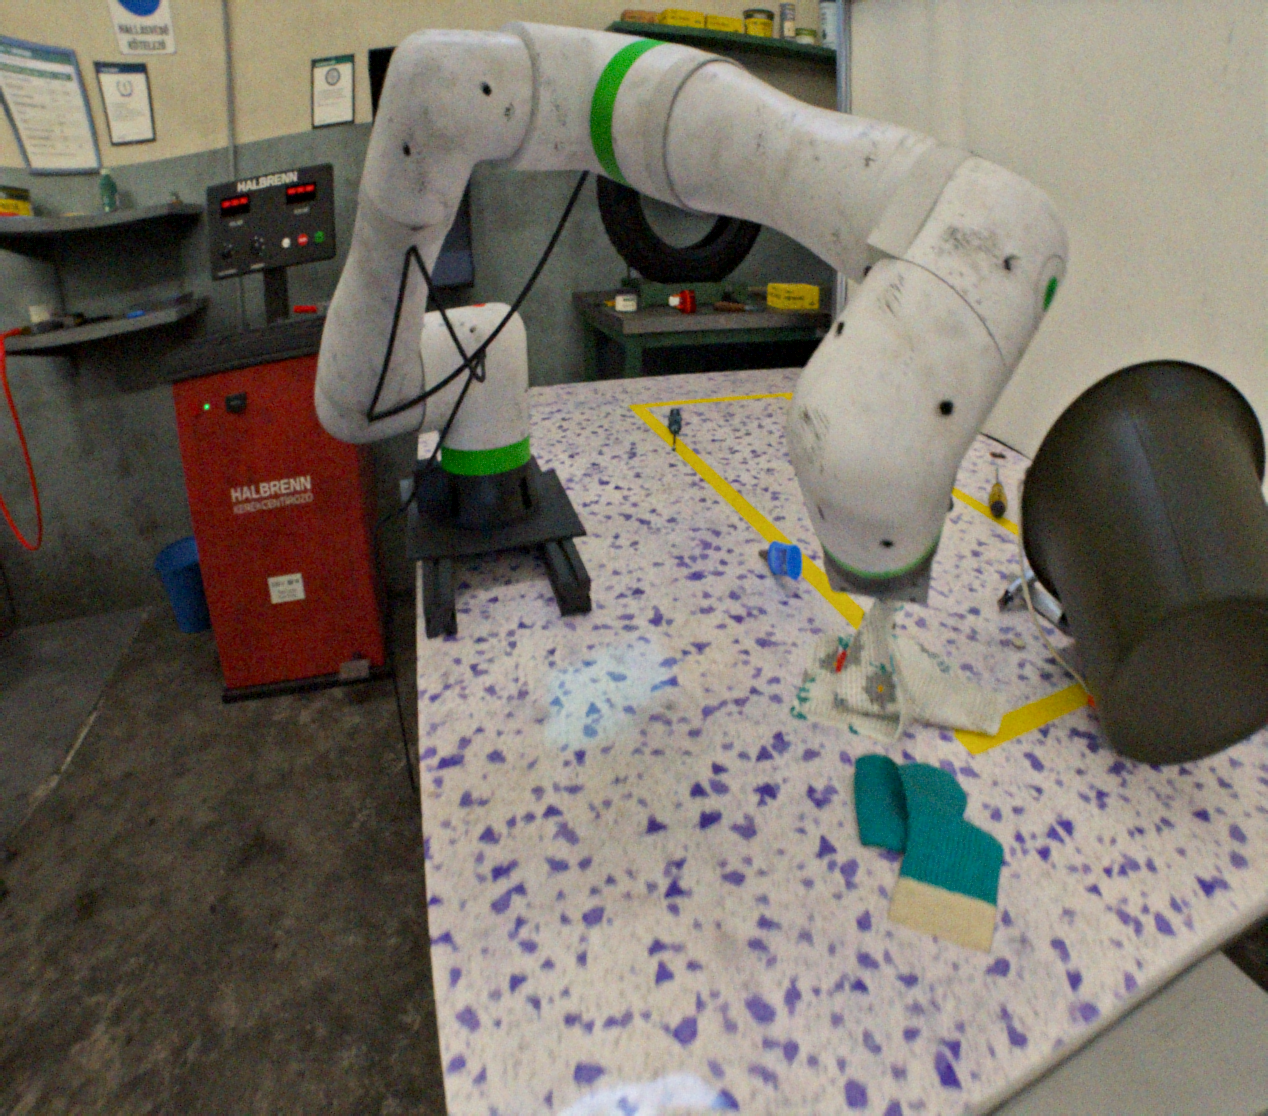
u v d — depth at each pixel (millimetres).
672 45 556
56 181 1932
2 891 1289
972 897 494
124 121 1945
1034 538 755
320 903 1405
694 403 1776
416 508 1055
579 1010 435
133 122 1956
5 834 1441
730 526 1122
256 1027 1112
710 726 701
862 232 423
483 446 954
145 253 2116
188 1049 1049
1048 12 1164
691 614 889
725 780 634
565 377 2854
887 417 357
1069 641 815
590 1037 417
